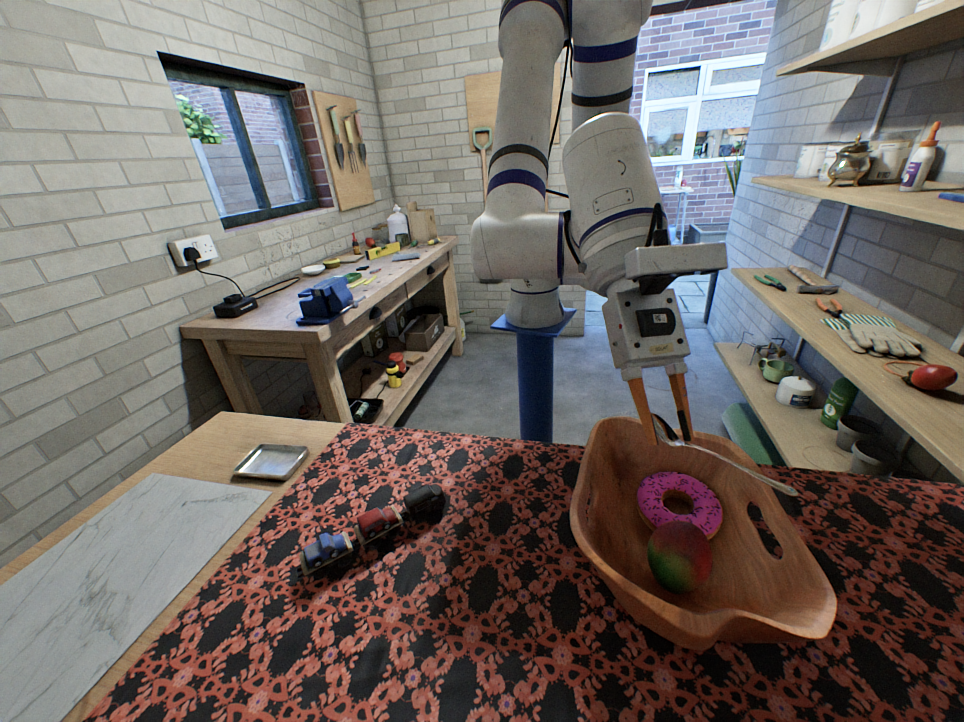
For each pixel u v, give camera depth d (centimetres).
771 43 217.4
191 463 75.7
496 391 248.4
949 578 45.8
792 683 38.3
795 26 192.0
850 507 55.2
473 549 54.1
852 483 58.9
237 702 40.6
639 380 40.7
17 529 104.4
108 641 47.0
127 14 123.2
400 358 222.4
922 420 78.6
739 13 419.1
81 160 113.7
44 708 41.5
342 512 61.8
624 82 81.3
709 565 43.1
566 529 55.7
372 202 263.6
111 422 124.1
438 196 286.5
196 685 42.3
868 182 114.3
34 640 47.9
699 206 512.1
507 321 130.4
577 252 54.8
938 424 77.3
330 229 224.7
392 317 268.5
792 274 162.8
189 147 143.9
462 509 60.4
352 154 234.9
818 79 169.9
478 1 227.6
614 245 41.3
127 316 127.0
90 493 119.6
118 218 123.3
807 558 41.0
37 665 45.3
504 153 61.8
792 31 194.7
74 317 113.8
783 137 198.1
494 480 65.2
